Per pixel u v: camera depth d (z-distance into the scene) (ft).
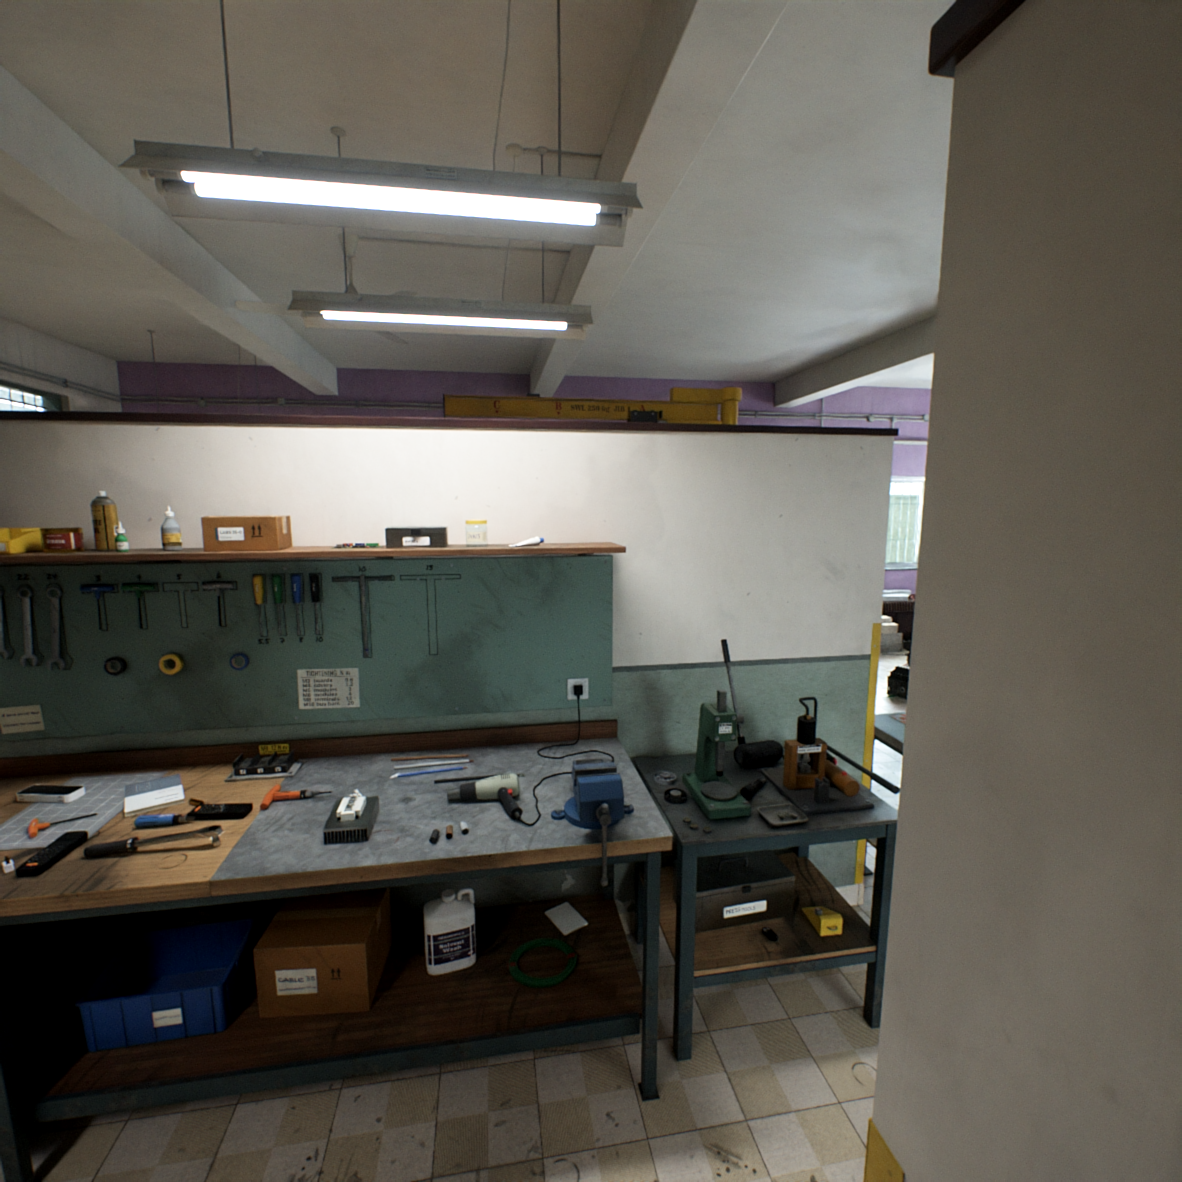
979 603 1.187
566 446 7.128
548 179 5.180
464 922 6.565
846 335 17.444
